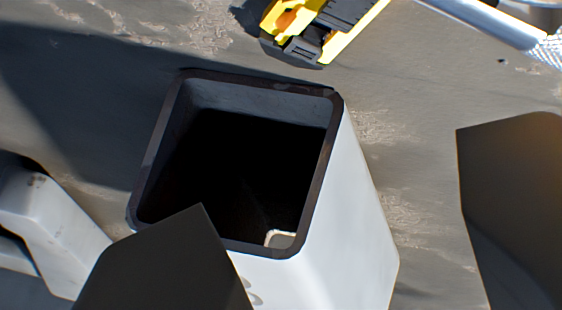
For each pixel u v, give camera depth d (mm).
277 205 421
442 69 313
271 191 411
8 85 401
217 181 388
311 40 307
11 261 540
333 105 336
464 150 162
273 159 386
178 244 164
